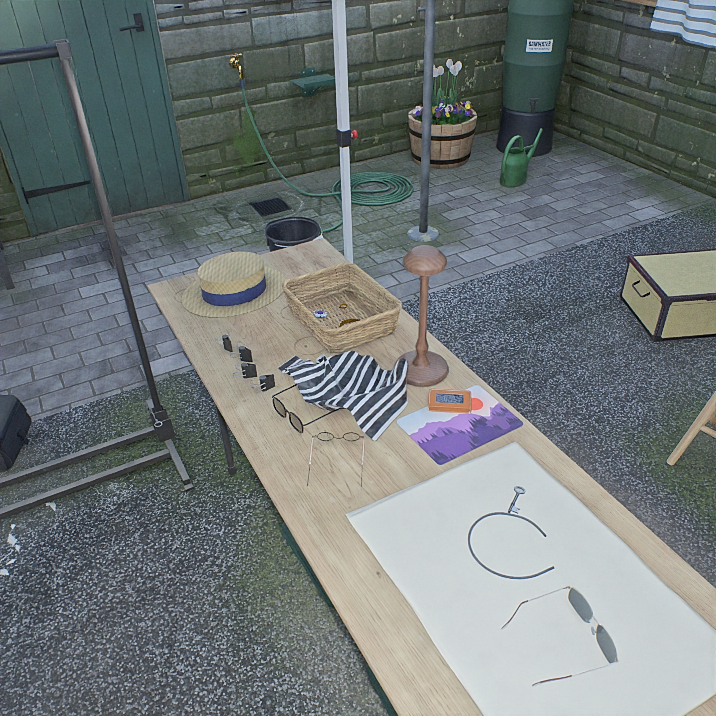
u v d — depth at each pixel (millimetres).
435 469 1465
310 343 1842
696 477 2402
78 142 3865
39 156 3806
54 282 3589
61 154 3855
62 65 1789
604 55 4584
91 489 2429
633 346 3017
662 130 4363
